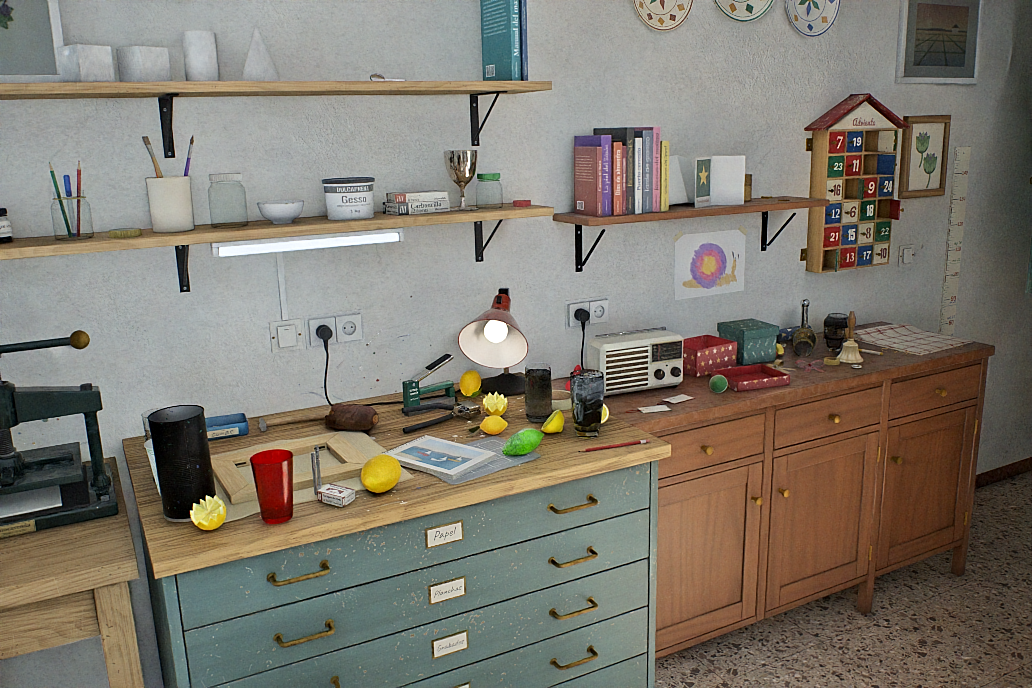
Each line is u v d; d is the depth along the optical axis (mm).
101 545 1622
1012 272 3634
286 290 2213
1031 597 2936
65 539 1651
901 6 3011
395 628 1749
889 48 3038
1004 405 3798
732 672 2589
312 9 2105
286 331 2219
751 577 2568
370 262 2303
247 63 1946
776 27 2783
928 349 2829
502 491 1769
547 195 2513
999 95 3370
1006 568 3134
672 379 2497
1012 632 2739
